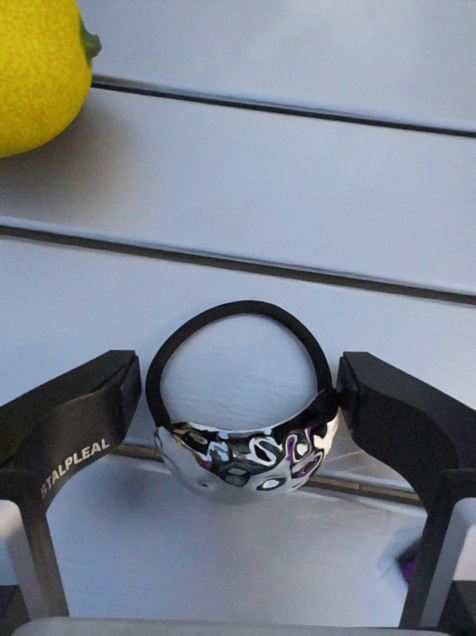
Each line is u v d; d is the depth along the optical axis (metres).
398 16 0.187
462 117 0.173
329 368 0.136
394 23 0.186
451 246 0.158
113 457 0.140
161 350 0.141
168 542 0.132
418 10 0.188
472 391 0.144
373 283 0.159
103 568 0.130
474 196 0.164
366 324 0.150
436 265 0.156
